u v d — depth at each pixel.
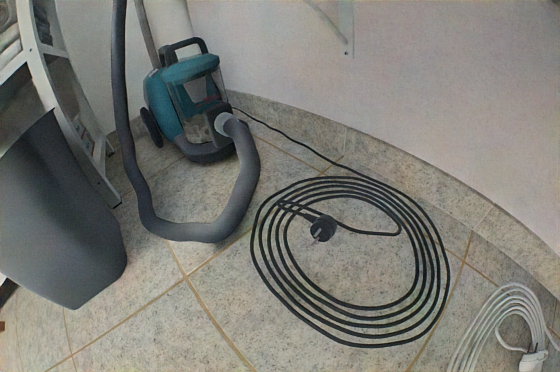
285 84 0.491
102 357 0.177
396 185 0.383
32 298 0.217
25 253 0.129
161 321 0.241
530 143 0.134
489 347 0.123
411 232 0.303
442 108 0.242
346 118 0.413
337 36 0.279
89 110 0.527
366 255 0.291
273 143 0.536
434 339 0.174
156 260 0.321
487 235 0.246
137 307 0.255
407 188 0.368
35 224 0.140
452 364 0.133
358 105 0.371
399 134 0.334
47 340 0.156
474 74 0.171
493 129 0.184
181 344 0.217
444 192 0.300
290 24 0.361
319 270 0.286
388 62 0.271
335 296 0.254
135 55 0.565
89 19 0.353
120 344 0.203
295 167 0.457
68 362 0.142
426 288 0.231
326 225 0.299
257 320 0.242
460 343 0.150
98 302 0.253
